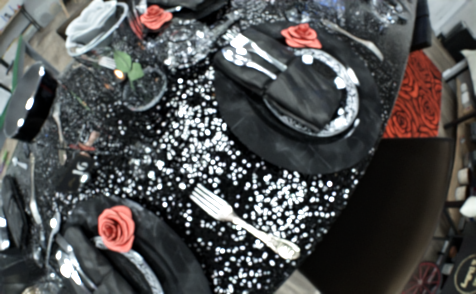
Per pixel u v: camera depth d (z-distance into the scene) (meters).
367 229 0.328
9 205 0.192
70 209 0.237
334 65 0.304
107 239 0.186
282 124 0.284
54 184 0.244
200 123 0.283
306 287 0.880
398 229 0.267
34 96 0.053
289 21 0.350
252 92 0.294
